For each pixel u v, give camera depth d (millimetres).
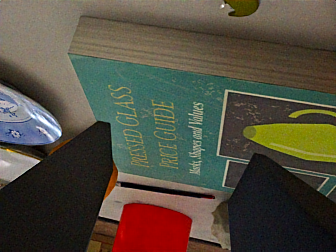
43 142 461
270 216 58
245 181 68
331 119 283
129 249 660
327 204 55
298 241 51
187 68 270
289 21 254
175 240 670
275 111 289
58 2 282
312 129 300
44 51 340
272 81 263
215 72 267
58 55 341
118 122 357
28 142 472
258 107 289
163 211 676
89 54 277
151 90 298
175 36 279
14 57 358
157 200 652
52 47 332
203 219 695
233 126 321
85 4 279
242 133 328
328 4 236
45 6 289
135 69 279
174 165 419
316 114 282
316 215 51
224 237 534
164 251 657
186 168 419
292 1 240
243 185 68
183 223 685
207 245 869
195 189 568
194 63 271
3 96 417
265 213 59
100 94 319
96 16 287
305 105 275
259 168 64
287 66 266
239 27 268
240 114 303
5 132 472
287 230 53
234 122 315
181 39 278
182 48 275
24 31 321
